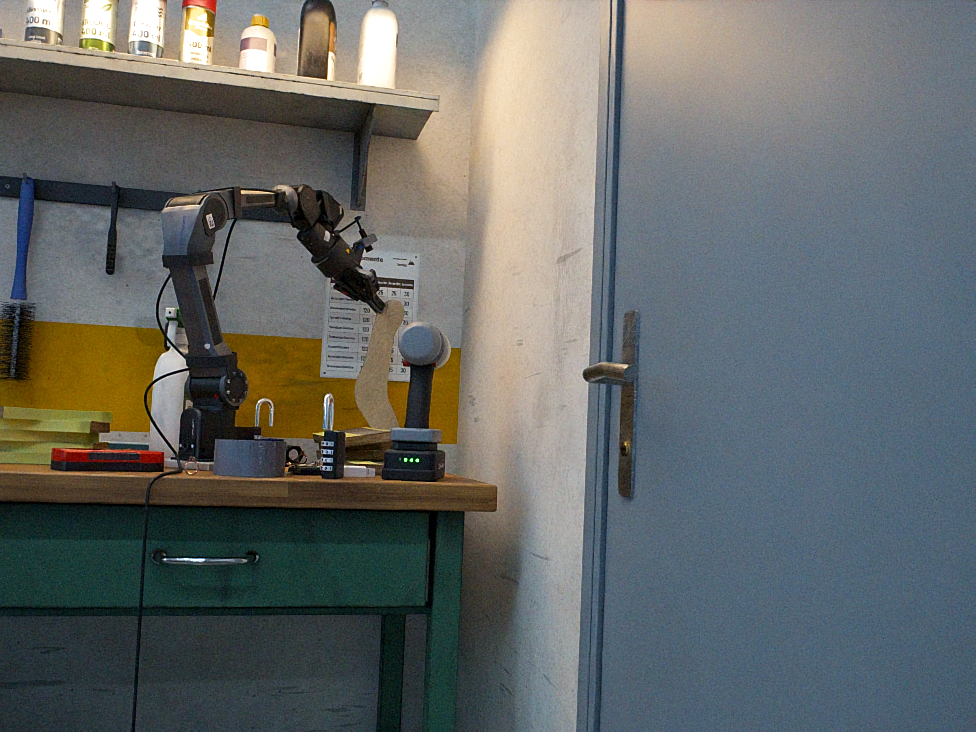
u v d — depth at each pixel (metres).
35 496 1.219
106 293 1.836
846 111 0.716
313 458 1.920
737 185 0.877
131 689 1.808
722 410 0.881
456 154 2.032
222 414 1.505
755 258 0.837
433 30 2.034
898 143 0.655
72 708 1.780
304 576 1.345
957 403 0.585
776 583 0.774
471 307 1.934
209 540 1.314
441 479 1.477
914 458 0.621
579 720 1.173
